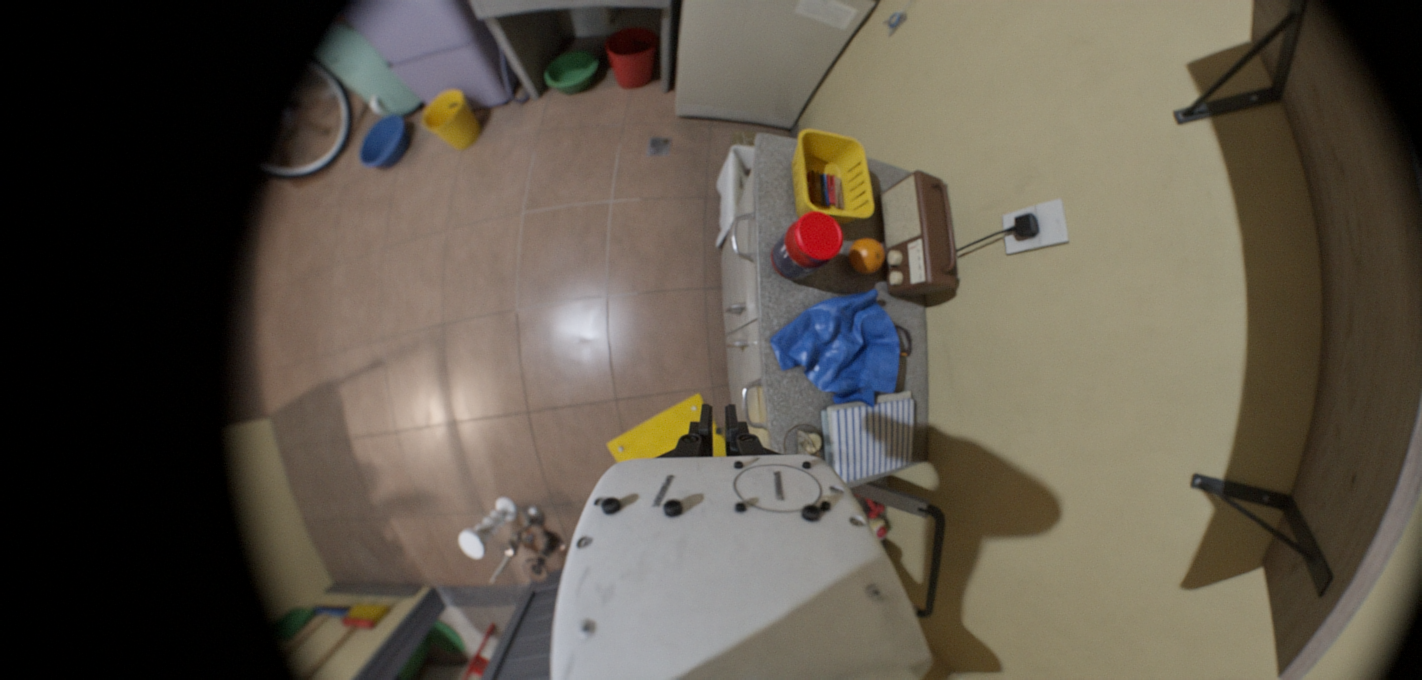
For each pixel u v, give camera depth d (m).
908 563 0.829
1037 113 0.309
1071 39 0.192
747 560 0.062
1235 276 0.142
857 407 0.546
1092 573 0.333
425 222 0.404
